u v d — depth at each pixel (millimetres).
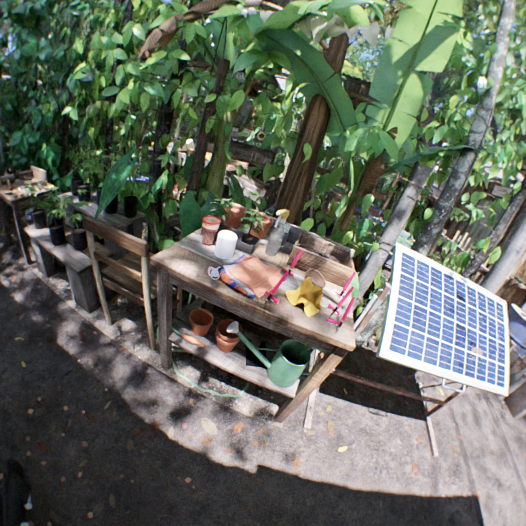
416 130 1125
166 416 916
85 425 705
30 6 648
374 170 1100
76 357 964
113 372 998
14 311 961
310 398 1216
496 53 578
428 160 1112
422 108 2148
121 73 1020
